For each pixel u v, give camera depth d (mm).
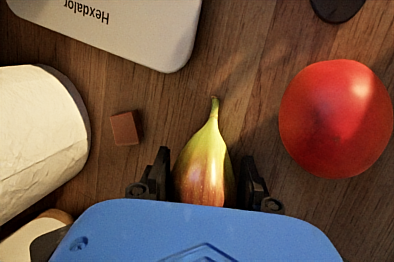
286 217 96
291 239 86
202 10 170
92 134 225
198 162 156
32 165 172
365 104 112
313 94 120
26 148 166
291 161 175
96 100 215
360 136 112
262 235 86
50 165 187
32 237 218
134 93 202
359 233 172
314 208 177
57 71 218
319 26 151
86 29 181
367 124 112
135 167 219
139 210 92
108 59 202
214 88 180
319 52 154
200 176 152
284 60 161
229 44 170
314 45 154
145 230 83
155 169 141
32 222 231
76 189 248
